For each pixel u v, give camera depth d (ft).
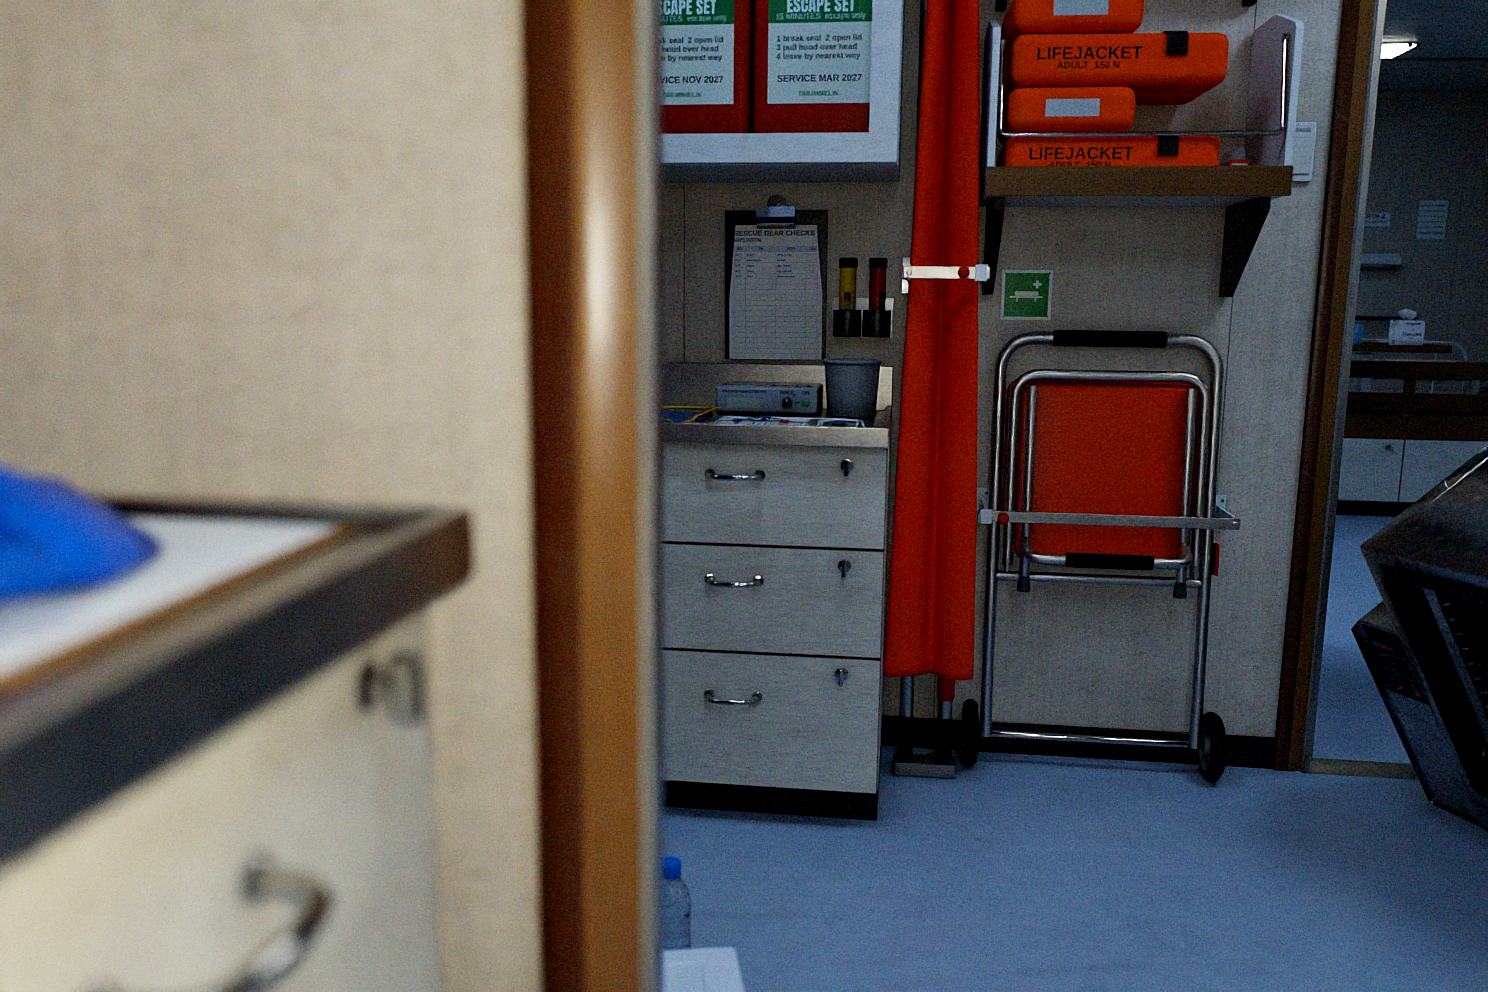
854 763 7.603
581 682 2.326
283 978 1.644
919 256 7.722
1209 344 8.290
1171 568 8.063
